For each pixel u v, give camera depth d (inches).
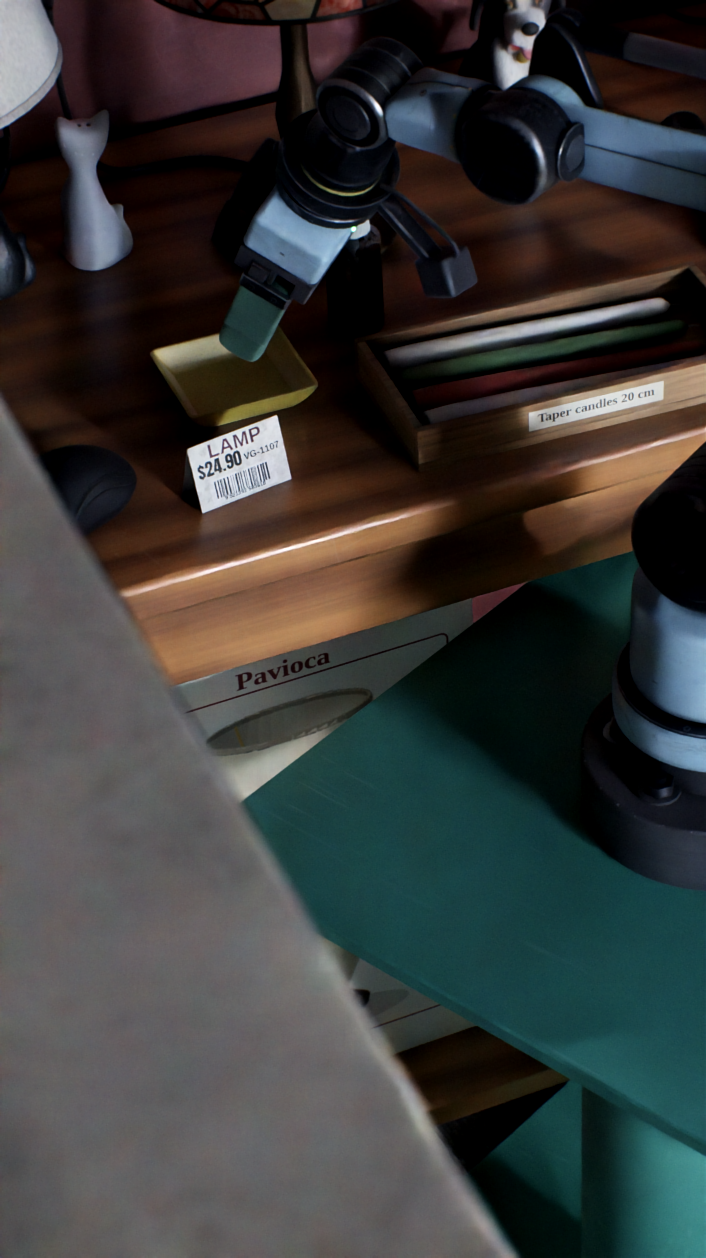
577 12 62.85
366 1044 18.22
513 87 62.82
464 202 82.56
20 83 70.27
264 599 72.95
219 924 19.10
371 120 63.93
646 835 68.02
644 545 65.26
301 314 78.45
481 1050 88.21
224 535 71.05
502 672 74.88
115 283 80.10
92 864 19.59
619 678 68.28
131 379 76.43
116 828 19.86
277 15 73.12
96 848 19.71
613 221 81.44
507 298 78.61
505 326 75.85
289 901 19.25
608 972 66.54
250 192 68.32
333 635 74.49
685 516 64.05
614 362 74.67
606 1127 75.48
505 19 81.69
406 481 72.42
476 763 72.25
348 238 69.36
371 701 79.68
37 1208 17.31
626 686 68.05
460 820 70.69
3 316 79.08
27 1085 18.08
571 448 73.18
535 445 73.35
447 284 66.80
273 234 67.02
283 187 67.04
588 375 74.50
